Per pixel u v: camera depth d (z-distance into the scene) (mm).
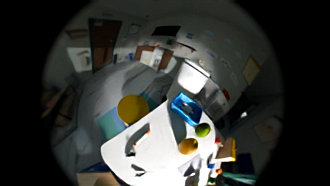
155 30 790
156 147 153
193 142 127
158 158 123
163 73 1602
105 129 392
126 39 940
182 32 584
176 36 785
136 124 186
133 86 989
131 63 1625
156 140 170
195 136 209
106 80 861
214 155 104
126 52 1636
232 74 398
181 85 630
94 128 262
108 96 692
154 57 1287
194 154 143
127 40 1034
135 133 164
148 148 143
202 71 429
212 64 745
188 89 609
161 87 1178
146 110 465
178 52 1111
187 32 511
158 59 1309
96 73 852
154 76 1370
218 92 821
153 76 1358
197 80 510
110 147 79
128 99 471
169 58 1280
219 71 693
